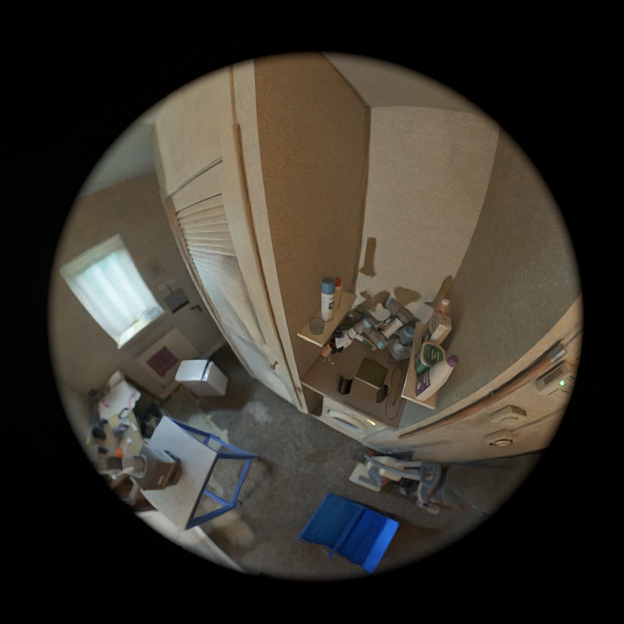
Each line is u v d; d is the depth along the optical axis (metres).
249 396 1.702
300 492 0.969
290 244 0.453
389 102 0.333
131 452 0.513
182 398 1.587
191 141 0.256
